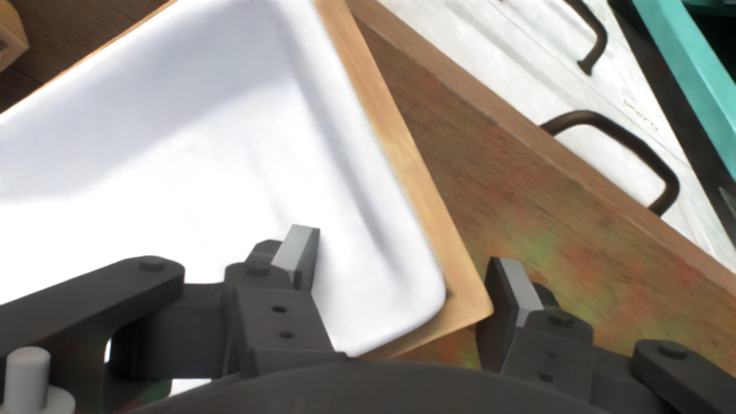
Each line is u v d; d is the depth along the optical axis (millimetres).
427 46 471
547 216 528
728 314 596
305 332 111
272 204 199
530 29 748
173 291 139
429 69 452
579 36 910
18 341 107
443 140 484
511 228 535
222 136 202
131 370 140
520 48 686
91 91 183
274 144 195
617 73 922
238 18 174
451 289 172
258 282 142
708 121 952
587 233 539
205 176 203
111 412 130
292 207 195
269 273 147
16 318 114
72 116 189
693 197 771
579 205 522
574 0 739
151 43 176
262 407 54
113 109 191
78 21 429
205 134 204
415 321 163
